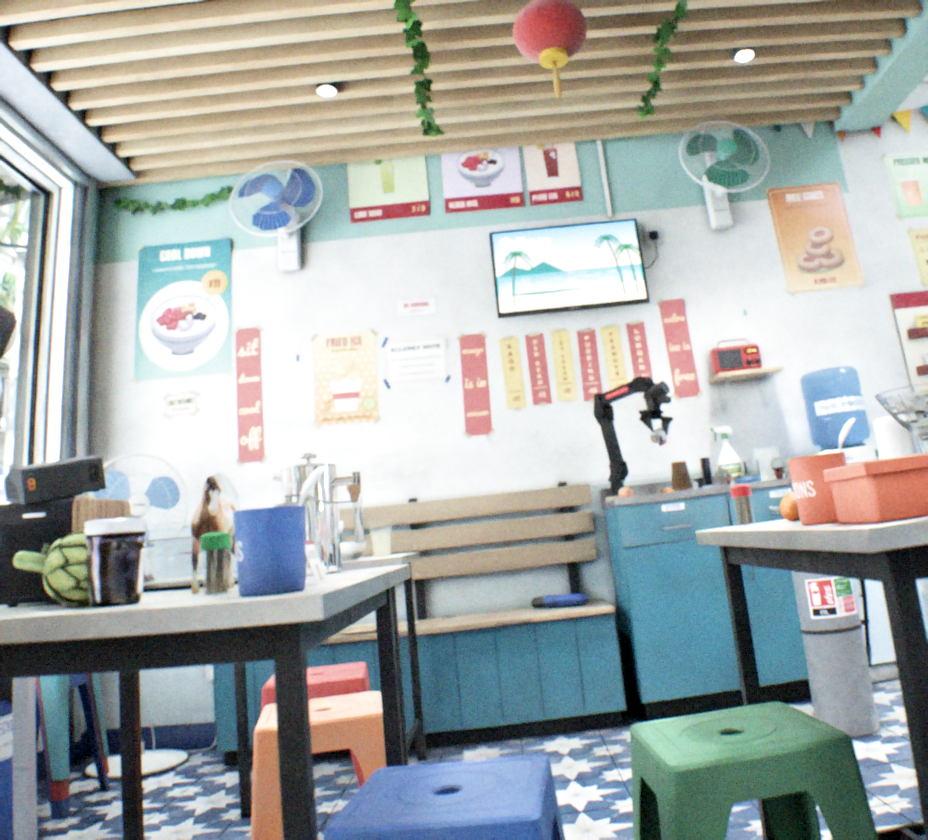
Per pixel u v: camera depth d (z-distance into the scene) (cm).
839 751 105.6
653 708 304.0
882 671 314.0
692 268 395.3
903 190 409.6
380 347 381.4
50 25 279.0
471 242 397.5
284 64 314.1
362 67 326.1
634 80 360.4
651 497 321.0
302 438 368.3
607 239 390.2
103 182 385.4
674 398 376.4
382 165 408.3
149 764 293.5
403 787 108.1
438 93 356.9
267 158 395.8
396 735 142.5
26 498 106.4
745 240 400.1
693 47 333.9
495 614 331.9
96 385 373.6
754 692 145.5
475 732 300.6
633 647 311.0
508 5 300.7
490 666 305.1
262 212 362.7
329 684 206.7
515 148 412.2
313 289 389.2
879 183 410.6
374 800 102.8
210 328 382.6
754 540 122.5
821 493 110.5
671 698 299.1
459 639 307.9
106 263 391.5
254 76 324.3
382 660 146.3
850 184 410.1
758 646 305.0
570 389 376.7
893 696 287.7
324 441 368.0
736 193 407.5
